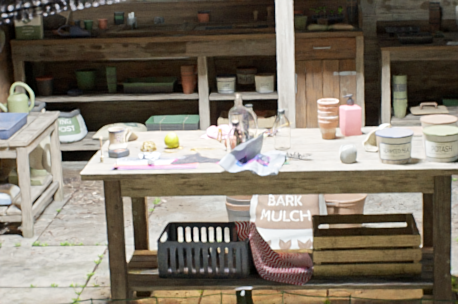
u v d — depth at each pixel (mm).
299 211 5793
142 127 8273
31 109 6989
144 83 8067
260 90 7970
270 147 5025
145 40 7771
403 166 4614
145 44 7794
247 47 7738
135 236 5437
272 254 5184
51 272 5894
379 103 8307
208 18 8249
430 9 8075
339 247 5246
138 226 5424
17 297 5561
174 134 5059
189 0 8327
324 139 5122
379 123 8341
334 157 4803
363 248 5241
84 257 6111
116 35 7886
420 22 8187
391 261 5105
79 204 7115
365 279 4920
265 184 4725
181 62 8438
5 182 7076
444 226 4677
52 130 7023
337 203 6044
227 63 8410
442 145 4625
